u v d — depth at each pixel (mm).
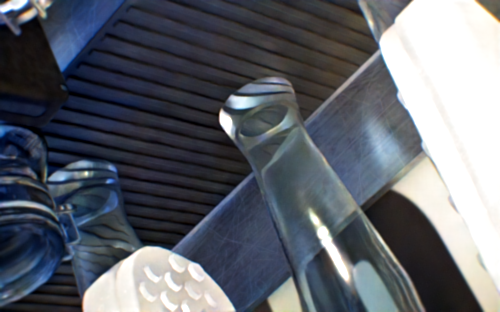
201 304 177
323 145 996
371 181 960
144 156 934
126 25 799
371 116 968
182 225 1047
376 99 967
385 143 956
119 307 167
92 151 904
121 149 916
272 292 1023
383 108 962
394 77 147
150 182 970
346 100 986
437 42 144
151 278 171
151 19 805
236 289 1036
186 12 814
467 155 135
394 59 148
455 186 135
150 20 805
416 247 941
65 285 1045
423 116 142
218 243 1057
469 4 150
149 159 940
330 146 991
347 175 976
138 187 972
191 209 1037
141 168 947
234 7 833
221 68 889
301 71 939
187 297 176
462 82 139
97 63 822
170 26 819
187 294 176
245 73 908
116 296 168
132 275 168
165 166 964
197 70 879
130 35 813
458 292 912
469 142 135
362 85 978
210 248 1062
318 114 1003
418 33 146
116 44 810
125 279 168
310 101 974
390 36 151
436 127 140
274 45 895
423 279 933
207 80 894
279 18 871
